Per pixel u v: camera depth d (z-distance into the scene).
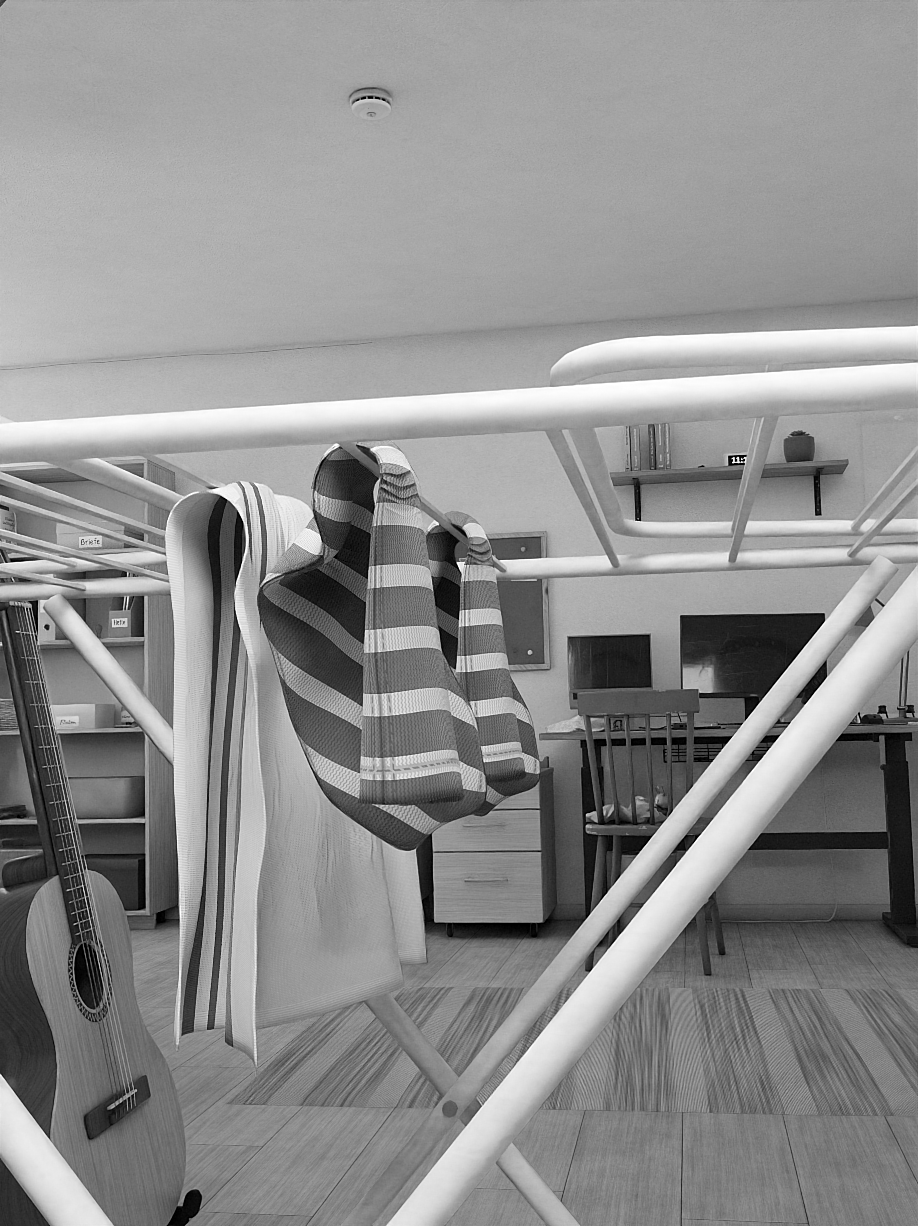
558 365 0.568
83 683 5.670
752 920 5.129
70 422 0.563
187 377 5.727
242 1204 2.189
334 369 5.617
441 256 4.637
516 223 4.348
